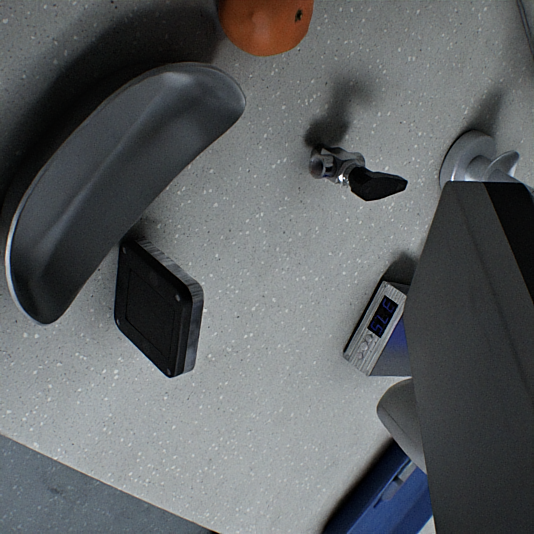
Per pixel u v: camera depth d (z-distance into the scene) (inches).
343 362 36.55
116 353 27.17
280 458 37.03
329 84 27.64
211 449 33.25
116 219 22.93
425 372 3.36
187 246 26.97
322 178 27.84
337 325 34.83
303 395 35.73
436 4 29.20
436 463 3.21
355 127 29.55
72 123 20.87
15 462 78.89
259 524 38.74
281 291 31.28
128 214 22.89
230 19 22.21
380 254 34.40
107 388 27.68
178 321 23.56
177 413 30.73
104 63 21.70
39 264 23.30
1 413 25.12
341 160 27.67
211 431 32.66
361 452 41.88
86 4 20.51
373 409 40.47
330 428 38.63
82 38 20.91
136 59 22.29
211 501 35.10
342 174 27.76
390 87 29.74
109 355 27.01
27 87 20.56
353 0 26.47
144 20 21.85
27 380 25.19
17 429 25.87
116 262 25.32
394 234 34.37
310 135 28.23
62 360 25.76
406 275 36.51
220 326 29.95
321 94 27.62
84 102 21.23
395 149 31.68
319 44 26.45
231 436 33.71
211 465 33.79
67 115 21.28
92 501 89.28
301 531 41.90
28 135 21.25
